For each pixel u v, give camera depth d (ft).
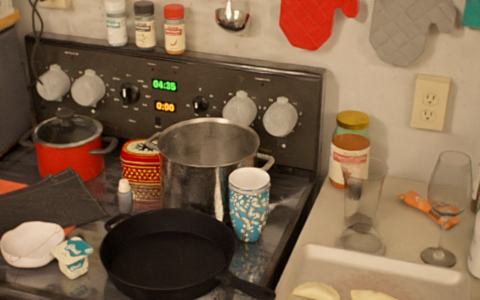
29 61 5.971
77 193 5.374
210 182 4.852
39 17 5.503
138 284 4.453
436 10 4.841
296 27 5.213
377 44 5.079
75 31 6.002
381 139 5.566
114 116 5.952
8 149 6.013
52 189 5.404
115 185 5.498
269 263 4.660
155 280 4.488
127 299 4.361
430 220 5.113
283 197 5.365
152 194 5.390
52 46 5.829
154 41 5.607
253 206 4.672
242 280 4.258
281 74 5.300
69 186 5.456
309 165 5.574
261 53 5.555
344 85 5.458
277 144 5.579
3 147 5.752
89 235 4.932
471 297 4.396
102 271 4.593
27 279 4.519
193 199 4.930
